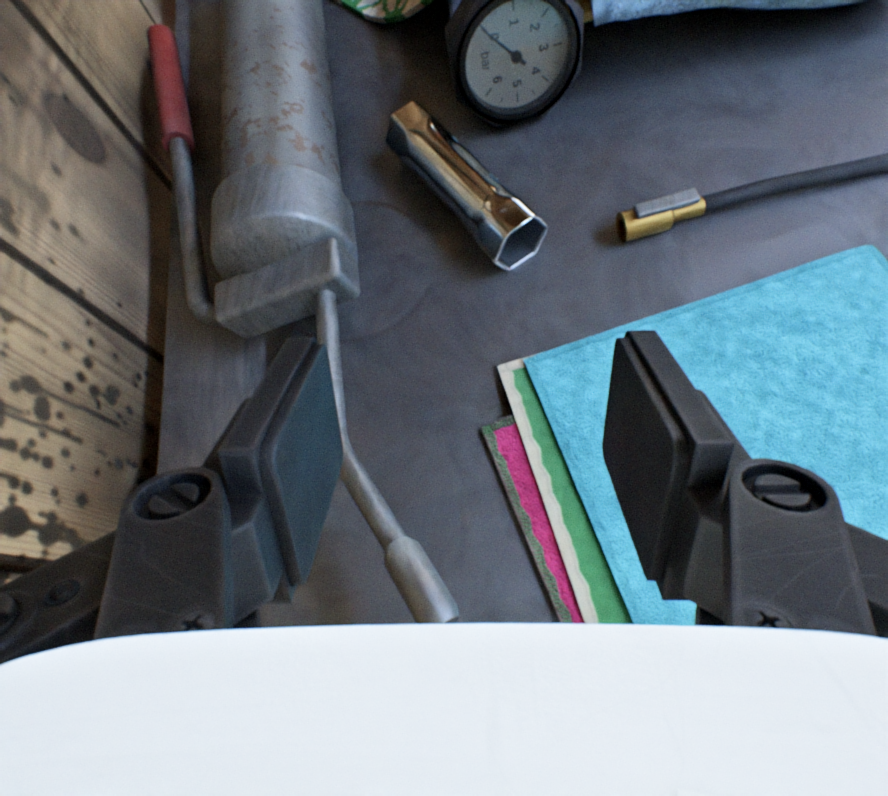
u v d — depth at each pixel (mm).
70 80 348
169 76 379
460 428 280
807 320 273
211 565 67
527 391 279
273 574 89
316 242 272
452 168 307
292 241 268
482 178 301
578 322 296
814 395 259
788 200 309
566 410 270
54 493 264
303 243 270
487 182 300
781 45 352
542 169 338
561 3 300
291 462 92
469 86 326
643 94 351
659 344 105
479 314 305
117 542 70
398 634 50
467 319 304
